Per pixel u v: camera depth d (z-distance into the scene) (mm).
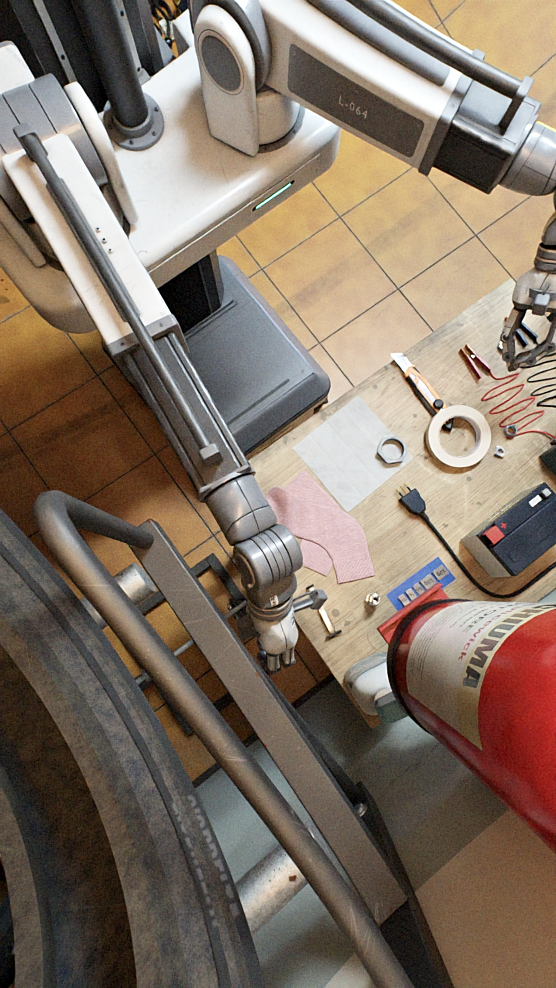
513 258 1941
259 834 884
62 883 388
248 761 292
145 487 1790
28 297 848
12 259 851
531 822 302
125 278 665
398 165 2001
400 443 1036
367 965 314
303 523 1009
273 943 598
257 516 641
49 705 364
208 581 1738
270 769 1180
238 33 726
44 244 813
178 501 1783
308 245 1946
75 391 1845
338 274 1928
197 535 1764
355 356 1876
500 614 407
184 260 912
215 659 474
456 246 1949
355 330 1892
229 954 317
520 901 427
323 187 1985
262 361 1591
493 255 1945
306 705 1520
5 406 1834
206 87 800
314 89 770
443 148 764
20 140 659
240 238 1948
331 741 1064
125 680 408
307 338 1886
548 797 280
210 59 756
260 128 856
